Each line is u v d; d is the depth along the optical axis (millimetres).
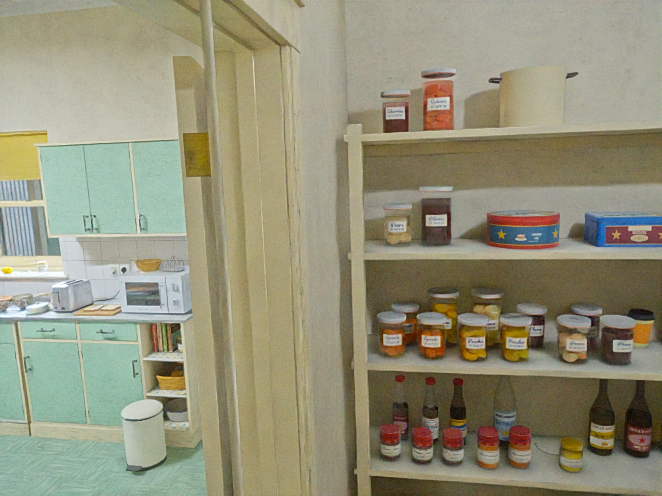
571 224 1751
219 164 114
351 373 1880
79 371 3548
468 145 1748
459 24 1712
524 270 1803
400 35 1751
